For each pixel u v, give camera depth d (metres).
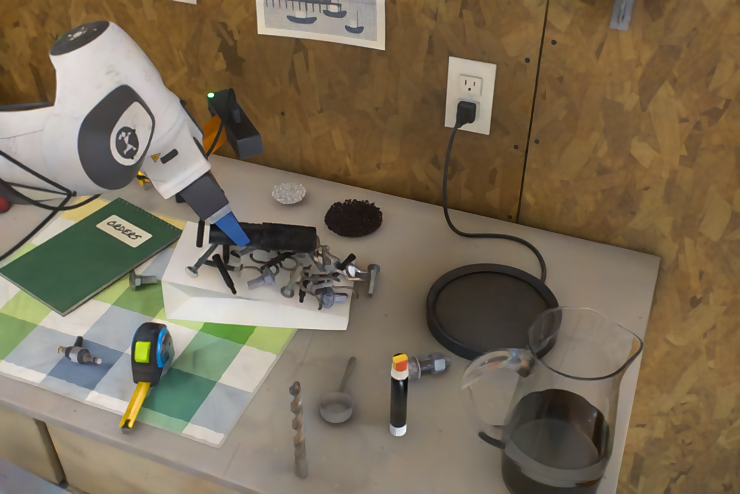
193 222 1.198
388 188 1.376
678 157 1.150
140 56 0.883
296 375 1.062
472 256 1.246
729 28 1.025
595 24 1.085
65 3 1.405
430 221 1.314
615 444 0.976
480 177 1.294
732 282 1.234
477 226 1.304
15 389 1.045
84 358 1.063
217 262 1.117
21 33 1.485
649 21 1.056
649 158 1.167
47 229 1.299
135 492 1.075
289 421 1.004
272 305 1.136
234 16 1.291
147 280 1.185
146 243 1.257
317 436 0.987
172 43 1.369
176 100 0.937
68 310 1.149
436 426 0.998
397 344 1.104
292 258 1.173
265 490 0.929
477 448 0.972
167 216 1.325
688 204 1.186
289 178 1.409
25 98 1.582
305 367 1.073
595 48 1.104
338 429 0.995
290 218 1.321
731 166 1.128
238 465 0.955
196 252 1.152
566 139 1.199
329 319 1.130
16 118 0.865
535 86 1.174
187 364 1.076
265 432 0.992
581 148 1.198
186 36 1.349
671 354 1.356
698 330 1.308
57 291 1.173
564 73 1.141
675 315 1.308
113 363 1.078
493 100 1.206
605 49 1.099
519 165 1.254
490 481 0.937
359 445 0.976
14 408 1.036
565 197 1.257
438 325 1.103
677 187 1.177
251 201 1.358
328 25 1.235
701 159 1.139
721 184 1.149
